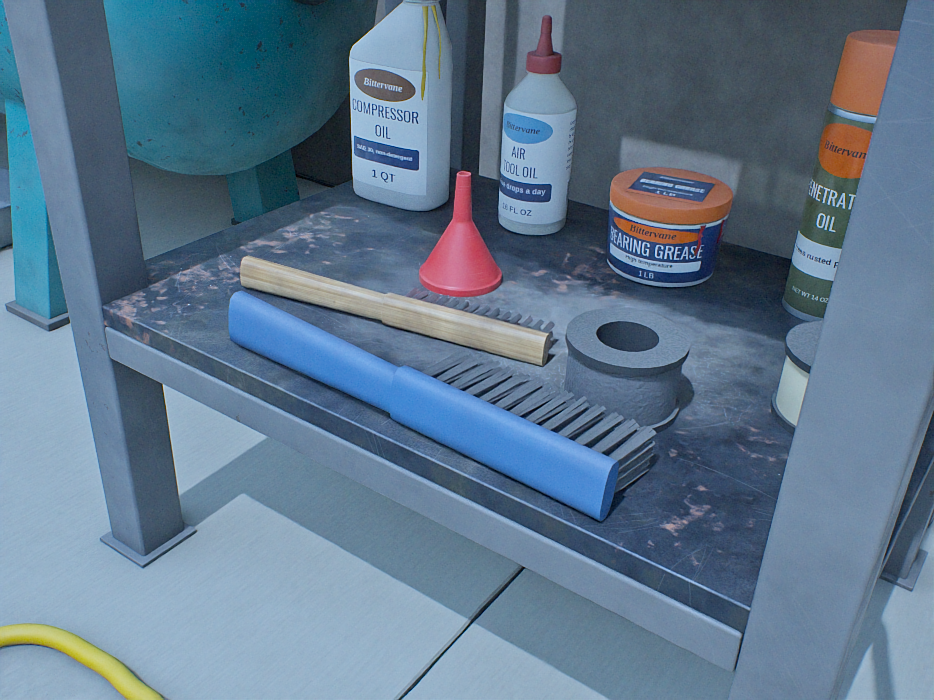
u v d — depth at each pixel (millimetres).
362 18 1286
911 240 383
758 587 497
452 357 665
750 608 508
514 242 927
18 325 1312
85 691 785
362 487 1027
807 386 435
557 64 880
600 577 562
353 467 663
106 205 754
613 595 561
